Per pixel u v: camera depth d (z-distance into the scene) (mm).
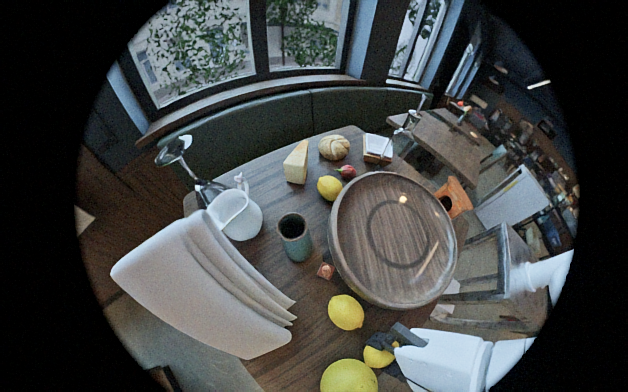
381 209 283
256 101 463
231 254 116
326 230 297
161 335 380
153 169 358
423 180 425
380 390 414
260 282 143
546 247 1055
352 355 161
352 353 163
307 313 202
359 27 500
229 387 331
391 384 436
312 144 458
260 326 122
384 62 721
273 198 326
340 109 734
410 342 100
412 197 312
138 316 369
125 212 311
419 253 234
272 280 228
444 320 576
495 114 3272
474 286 830
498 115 3117
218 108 427
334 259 210
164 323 444
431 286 193
